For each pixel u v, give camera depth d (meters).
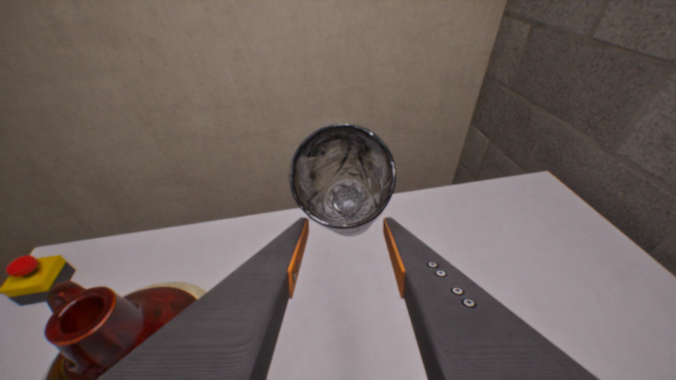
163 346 0.078
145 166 1.093
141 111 0.963
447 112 1.198
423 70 1.060
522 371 0.070
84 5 0.764
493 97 1.086
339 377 0.449
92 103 0.919
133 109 0.954
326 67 0.987
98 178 1.088
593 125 0.739
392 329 0.502
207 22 0.840
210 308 0.093
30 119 0.914
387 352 0.475
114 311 0.251
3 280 1.321
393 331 0.500
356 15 0.902
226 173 1.182
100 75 0.874
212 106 0.997
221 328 0.084
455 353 0.075
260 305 0.095
